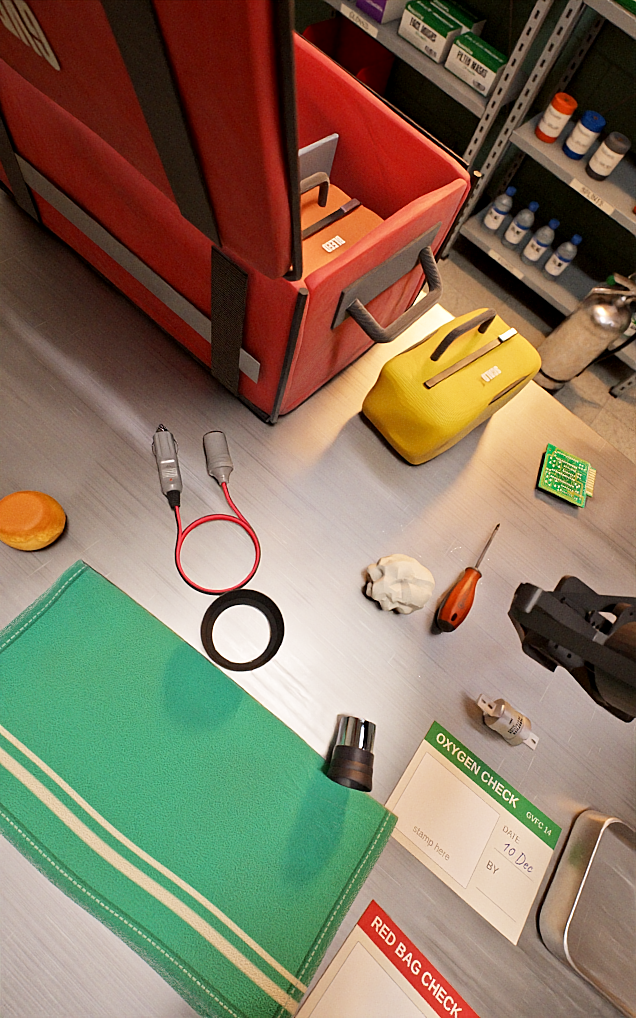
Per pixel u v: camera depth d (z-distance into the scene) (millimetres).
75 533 420
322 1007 334
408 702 430
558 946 359
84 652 383
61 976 310
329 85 464
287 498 481
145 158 291
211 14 165
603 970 381
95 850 336
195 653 403
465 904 379
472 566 500
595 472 581
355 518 490
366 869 370
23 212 542
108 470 449
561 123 1514
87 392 474
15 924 315
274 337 395
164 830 351
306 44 461
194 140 237
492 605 488
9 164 478
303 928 347
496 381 481
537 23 1342
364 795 391
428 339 488
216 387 512
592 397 1905
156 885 337
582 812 428
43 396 462
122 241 445
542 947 380
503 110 1864
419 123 2094
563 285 1867
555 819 421
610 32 1540
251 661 400
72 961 314
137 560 423
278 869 358
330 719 409
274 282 348
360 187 515
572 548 539
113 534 427
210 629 404
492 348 490
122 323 515
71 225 492
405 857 382
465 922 375
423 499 518
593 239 1962
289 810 374
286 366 405
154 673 389
